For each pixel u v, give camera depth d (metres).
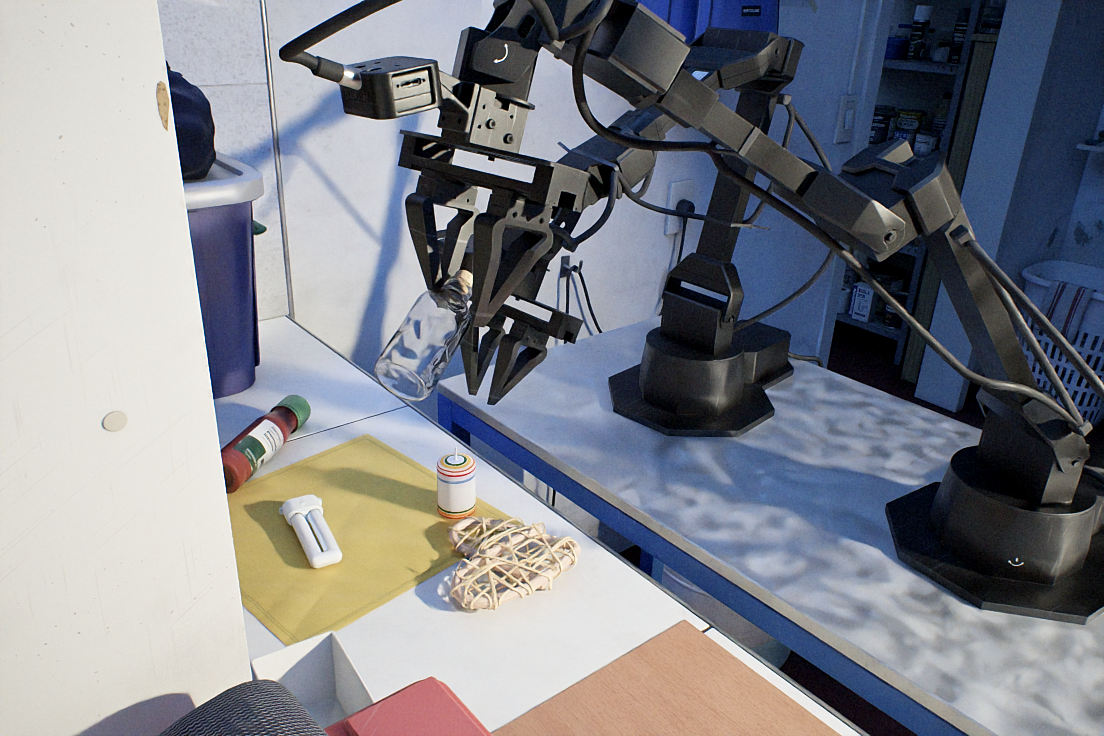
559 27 0.535
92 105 0.346
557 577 0.807
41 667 0.413
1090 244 3.306
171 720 0.470
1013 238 3.072
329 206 1.378
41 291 0.357
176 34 1.155
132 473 0.409
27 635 0.404
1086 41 2.896
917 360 3.453
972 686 0.675
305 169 1.332
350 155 1.370
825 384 1.181
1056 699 0.665
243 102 1.239
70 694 0.427
